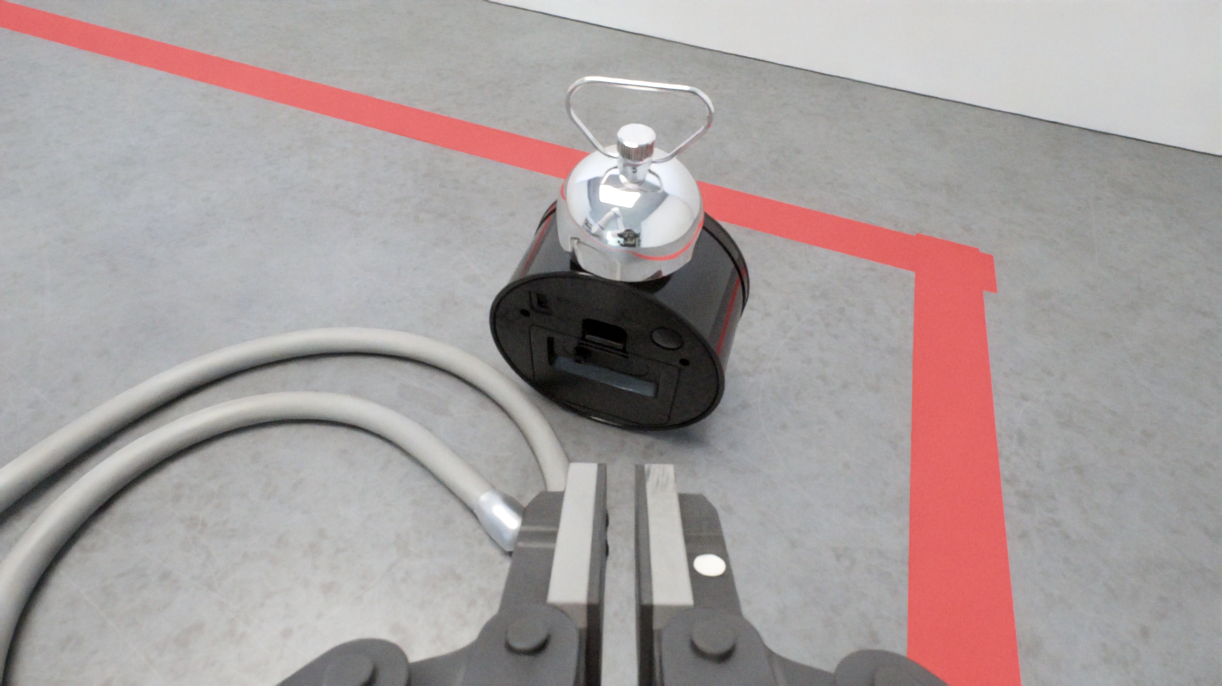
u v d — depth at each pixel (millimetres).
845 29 546
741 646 71
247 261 350
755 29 571
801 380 318
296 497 256
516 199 408
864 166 467
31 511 245
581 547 89
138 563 234
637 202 196
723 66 573
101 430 260
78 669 209
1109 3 474
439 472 255
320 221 379
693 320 218
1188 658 237
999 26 506
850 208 428
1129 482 289
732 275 245
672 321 218
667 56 579
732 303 244
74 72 481
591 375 265
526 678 67
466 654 76
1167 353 350
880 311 358
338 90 491
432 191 408
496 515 239
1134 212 448
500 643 71
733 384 313
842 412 305
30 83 465
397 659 69
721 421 297
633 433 288
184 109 456
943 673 226
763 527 261
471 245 373
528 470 271
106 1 573
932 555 257
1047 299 375
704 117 503
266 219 377
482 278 354
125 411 266
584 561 86
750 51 585
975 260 396
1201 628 245
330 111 468
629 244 198
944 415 308
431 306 336
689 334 220
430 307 335
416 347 300
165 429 259
